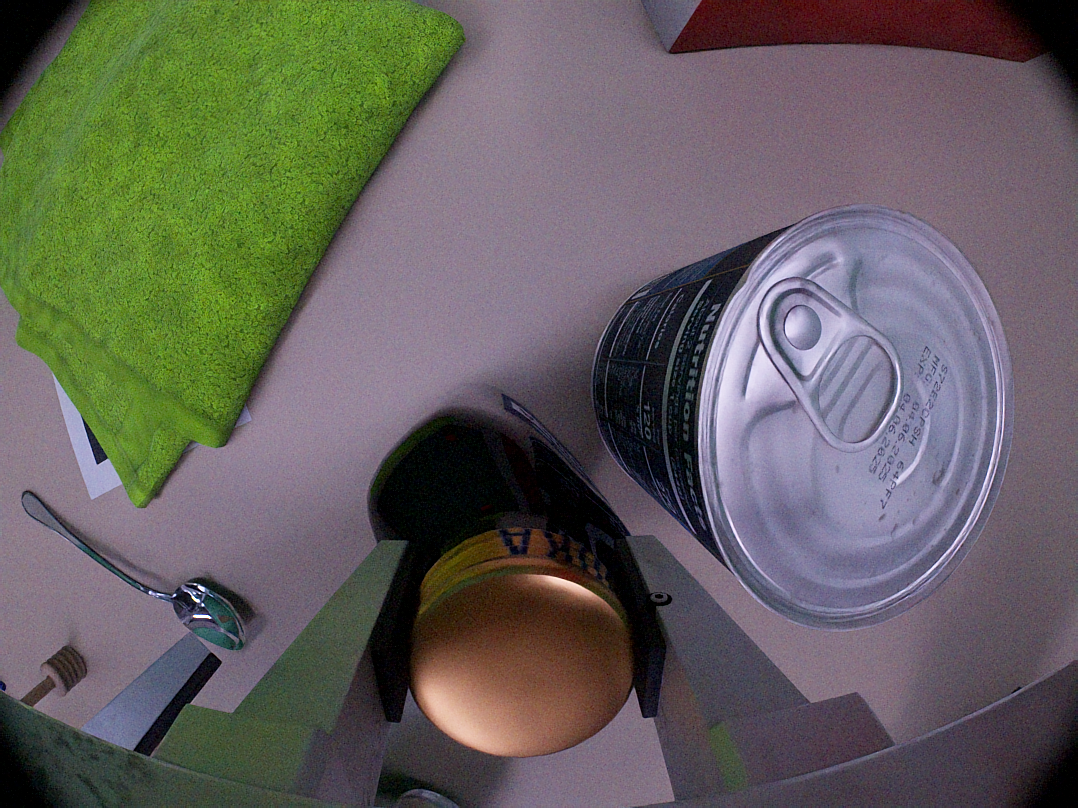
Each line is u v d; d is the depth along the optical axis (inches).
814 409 3.90
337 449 8.00
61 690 7.03
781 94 7.86
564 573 2.76
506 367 8.06
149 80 5.87
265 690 2.11
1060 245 8.67
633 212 7.94
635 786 9.12
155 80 5.90
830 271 3.84
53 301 6.51
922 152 8.15
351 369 7.89
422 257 7.79
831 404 3.98
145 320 6.58
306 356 7.82
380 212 7.66
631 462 6.48
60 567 7.79
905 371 4.03
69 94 6.13
